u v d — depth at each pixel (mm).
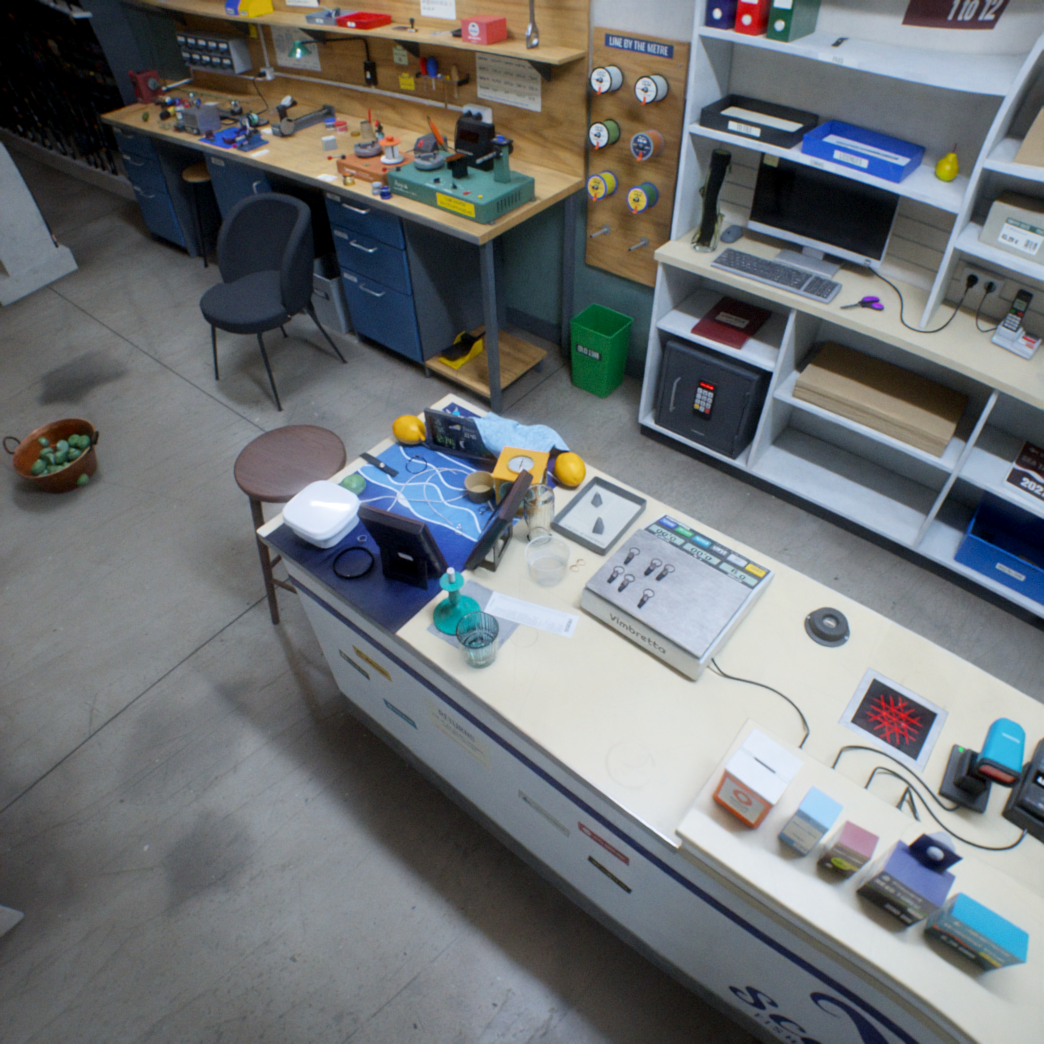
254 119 3343
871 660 1387
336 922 1907
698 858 1146
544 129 2995
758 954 1302
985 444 2432
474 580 1542
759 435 2790
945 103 1980
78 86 4840
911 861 877
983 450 2411
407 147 3327
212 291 3313
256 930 1887
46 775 2184
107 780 2181
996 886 939
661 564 1441
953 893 937
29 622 2601
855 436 2924
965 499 2753
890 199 2169
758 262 2459
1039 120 1698
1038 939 896
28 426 3412
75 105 5201
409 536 1383
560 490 1725
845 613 1464
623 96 2669
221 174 3646
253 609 2632
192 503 3013
